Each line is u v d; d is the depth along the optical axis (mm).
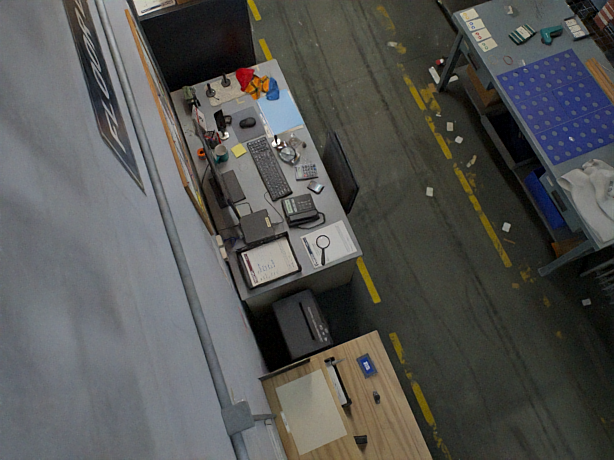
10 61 504
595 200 3028
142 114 1491
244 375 1676
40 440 307
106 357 468
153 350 643
